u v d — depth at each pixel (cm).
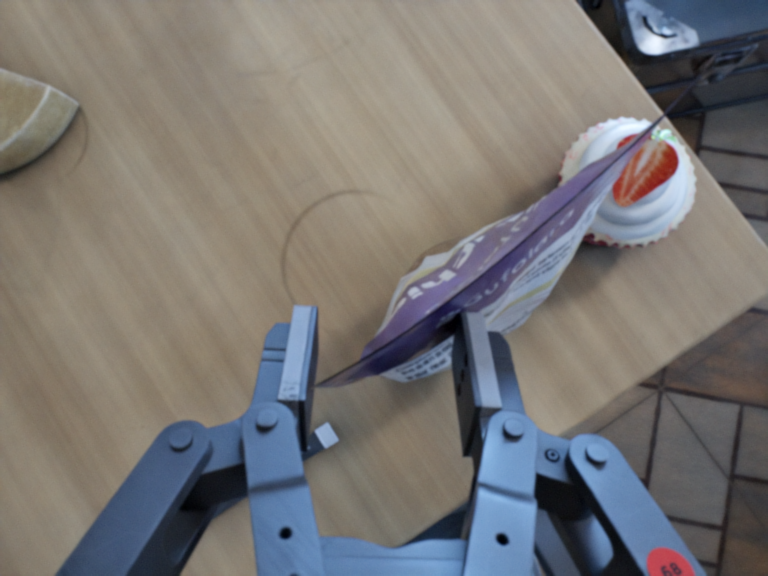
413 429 32.7
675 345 32.1
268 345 15.7
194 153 34.9
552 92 33.8
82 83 35.7
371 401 33.0
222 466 12.8
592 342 32.4
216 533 32.9
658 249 32.6
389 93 34.4
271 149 34.6
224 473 12.9
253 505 11.1
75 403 34.1
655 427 108.4
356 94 34.5
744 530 105.9
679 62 86.1
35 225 35.1
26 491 33.8
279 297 33.8
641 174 26.1
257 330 33.7
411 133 34.1
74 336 34.4
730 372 108.4
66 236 35.0
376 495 32.5
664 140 25.4
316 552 10.5
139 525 11.2
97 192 35.1
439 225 33.5
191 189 34.7
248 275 34.0
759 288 32.1
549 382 32.4
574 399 32.2
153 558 11.4
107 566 10.6
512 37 34.2
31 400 34.2
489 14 34.4
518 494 12.1
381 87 34.5
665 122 33.2
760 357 108.2
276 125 34.7
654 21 78.3
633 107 33.4
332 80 34.7
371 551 11.2
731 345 108.8
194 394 33.6
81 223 35.0
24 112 32.5
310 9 35.2
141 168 35.0
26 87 32.6
